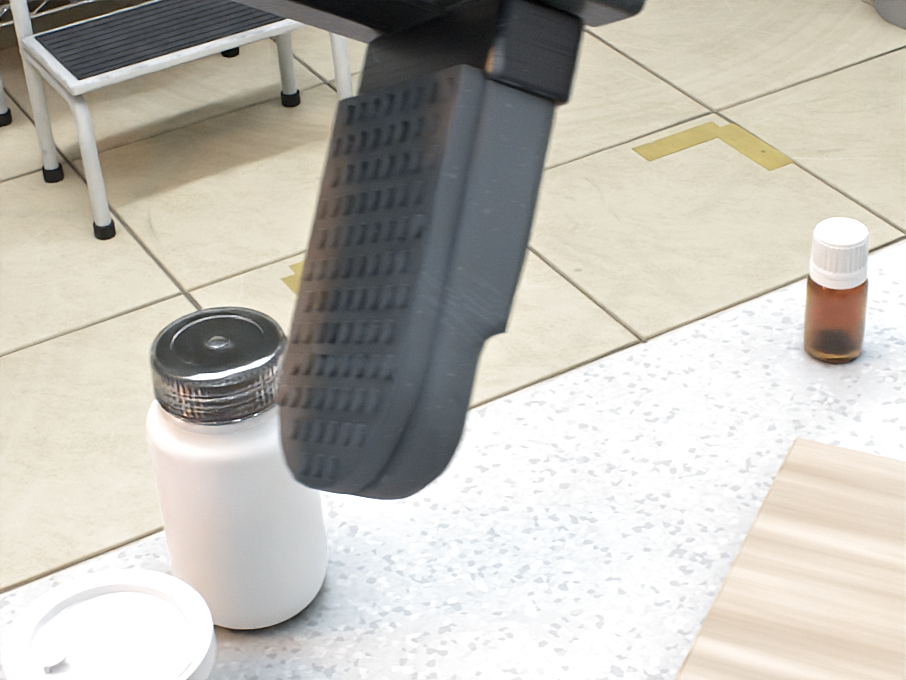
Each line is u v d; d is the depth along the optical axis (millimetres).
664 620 595
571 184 2606
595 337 2300
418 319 218
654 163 2642
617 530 632
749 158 2639
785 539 604
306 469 234
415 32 243
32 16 2845
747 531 628
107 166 2719
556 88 224
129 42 2521
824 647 563
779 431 671
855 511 613
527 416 686
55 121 2843
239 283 2443
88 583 562
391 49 249
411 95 231
